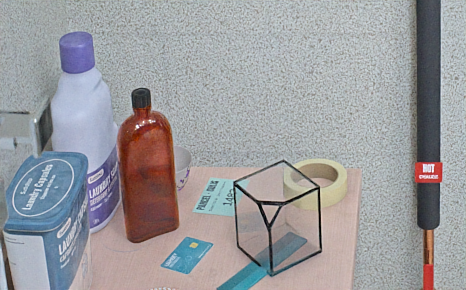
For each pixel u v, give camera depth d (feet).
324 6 6.908
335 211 6.472
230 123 7.184
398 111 7.071
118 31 7.062
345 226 6.339
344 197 6.594
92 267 6.072
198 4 6.968
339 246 6.177
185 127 7.217
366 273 7.425
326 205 6.509
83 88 6.221
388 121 7.095
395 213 7.279
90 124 6.175
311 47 6.992
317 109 7.109
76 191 5.599
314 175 6.779
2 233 5.906
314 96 7.085
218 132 7.209
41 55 6.580
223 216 6.467
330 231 6.303
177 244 6.242
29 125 3.653
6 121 3.680
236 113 7.160
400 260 7.376
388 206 7.268
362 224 7.320
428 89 6.773
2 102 5.943
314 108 7.109
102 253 6.183
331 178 6.746
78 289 5.693
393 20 6.900
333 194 6.512
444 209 7.244
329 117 7.118
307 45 6.990
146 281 5.955
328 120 7.125
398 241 7.337
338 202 6.551
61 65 6.265
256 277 5.937
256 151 7.226
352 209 6.483
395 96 7.043
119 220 6.459
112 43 7.089
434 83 6.767
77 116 6.126
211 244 6.228
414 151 7.141
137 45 7.079
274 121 7.156
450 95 7.013
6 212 3.283
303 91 7.081
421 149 6.907
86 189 5.842
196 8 6.977
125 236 6.320
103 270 6.047
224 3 6.953
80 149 6.167
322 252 6.135
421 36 6.696
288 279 5.938
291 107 7.119
